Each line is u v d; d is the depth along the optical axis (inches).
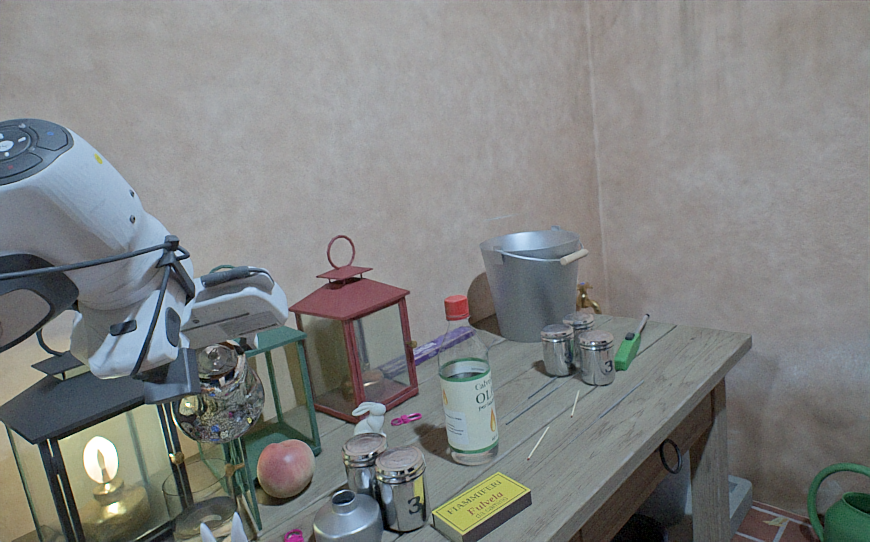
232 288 20.83
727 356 42.64
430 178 53.74
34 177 13.91
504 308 51.18
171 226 37.16
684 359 43.09
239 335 22.70
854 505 59.47
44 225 14.60
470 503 27.95
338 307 38.19
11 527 31.76
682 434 41.57
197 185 38.24
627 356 42.66
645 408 36.60
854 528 55.72
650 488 38.26
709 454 46.71
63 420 25.75
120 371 17.64
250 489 27.83
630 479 35.89
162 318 17.91
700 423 44.02
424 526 28.05
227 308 21.03
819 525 60.83
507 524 27.39
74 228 15.09
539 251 47.95
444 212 55.30
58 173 14.31
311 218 44.71
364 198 48.32
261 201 41.63
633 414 36.05
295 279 43.94
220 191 39.41
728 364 42.52
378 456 28.47
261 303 21.29
